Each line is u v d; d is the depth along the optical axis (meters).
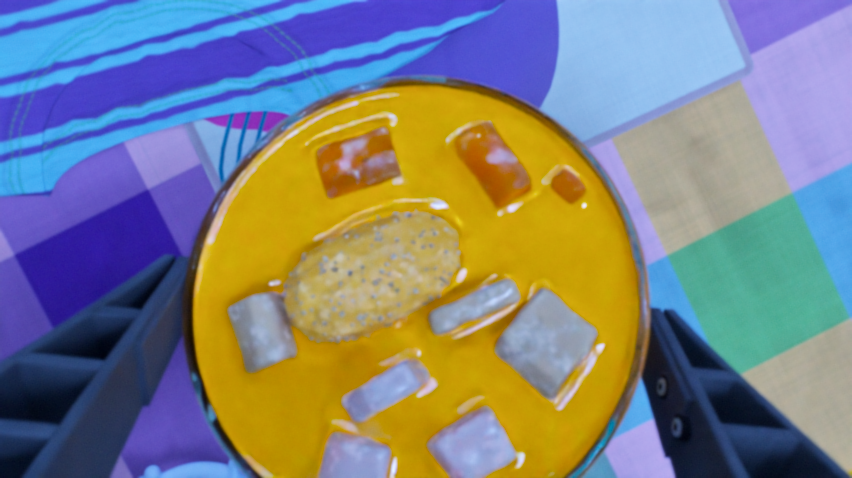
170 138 0.353
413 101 0.111
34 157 0.348
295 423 0.104
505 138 0.107
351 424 0.103
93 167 0.352
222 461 0.361
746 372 0.371
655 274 0.367
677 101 0.362
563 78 0.359
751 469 0.093
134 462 0.359
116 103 0.350
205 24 0.348
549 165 0.106
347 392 0.104
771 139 0.367
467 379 0.102
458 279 0.104
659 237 0.366
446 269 0.103
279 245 0.109
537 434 0.099
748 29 0.364
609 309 0.101
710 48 0.362
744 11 0.363
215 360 0.107
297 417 0.104
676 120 0.364
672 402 0.101
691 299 0.368
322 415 0.104
